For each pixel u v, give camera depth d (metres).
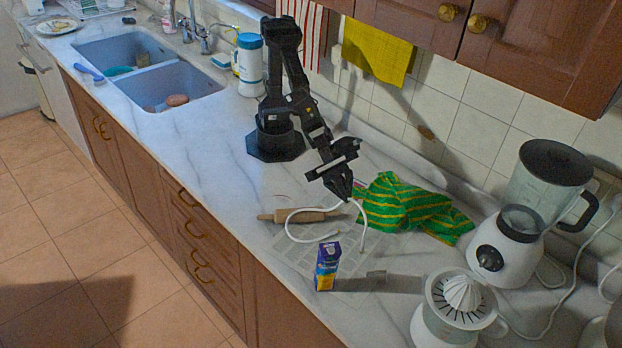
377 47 1.218
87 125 2.146
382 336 0.944
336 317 0.972
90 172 2.595
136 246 2.192
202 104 1.620
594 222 1.040
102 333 1.826
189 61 1.929
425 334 0.887
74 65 1.765
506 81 0.721
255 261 1.268
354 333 0.945
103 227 2.273
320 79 1.557
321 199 1.264
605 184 0.949
